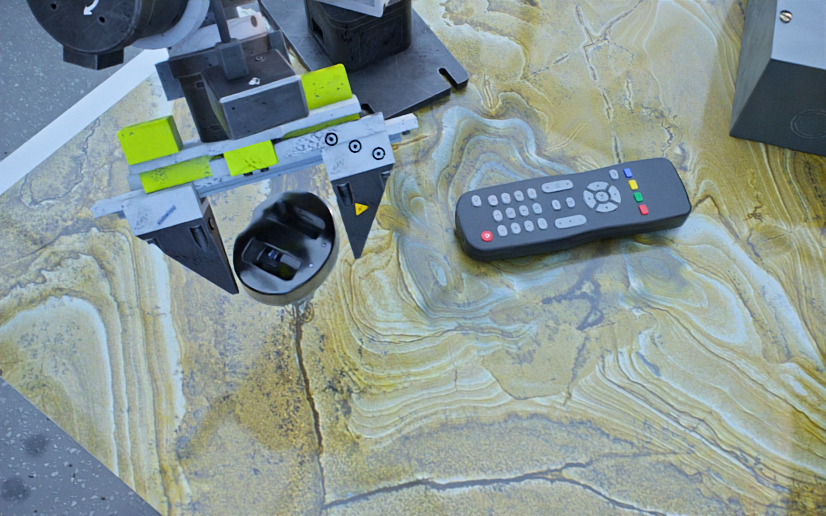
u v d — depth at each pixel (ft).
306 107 1.333
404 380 2.066
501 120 2.502
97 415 2.010
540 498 1.924
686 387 2.071
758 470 1.968
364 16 2.372
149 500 1.909
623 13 2.740
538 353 2.110
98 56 1.272
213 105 1.363
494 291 2.200
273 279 1.710
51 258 2.230
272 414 2.016
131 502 4.367
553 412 2.031
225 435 1.988
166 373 2.067
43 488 4.399
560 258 2.256
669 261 2.257
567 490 1.935
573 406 2.040
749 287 2.220
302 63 2.599
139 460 1.955
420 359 2.096
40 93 5.777
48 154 2.418
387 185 2.372
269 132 1.535
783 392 2.069
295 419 2.011
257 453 1.967
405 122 1.635
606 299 2.194
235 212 2.315
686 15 2.738
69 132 2.461
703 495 1.936
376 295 2.188
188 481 1.932
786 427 2.024
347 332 2.131
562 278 2.224
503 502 1.918
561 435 2.001
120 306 2.160
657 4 2.763
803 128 2.373
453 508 1.909
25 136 5.584
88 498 4.375
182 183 1.605
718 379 2.084
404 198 2.350
